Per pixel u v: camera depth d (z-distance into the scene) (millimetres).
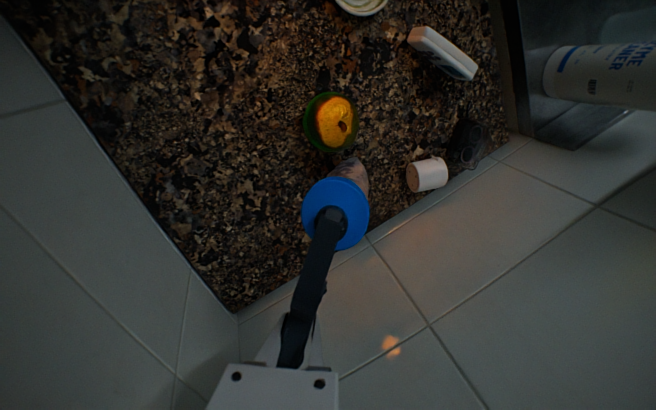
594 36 516
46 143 305
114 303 300
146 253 405
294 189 500
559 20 488
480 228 480
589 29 508
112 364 258
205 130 433
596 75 432
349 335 451
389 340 413
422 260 491
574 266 356
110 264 323
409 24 437
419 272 476
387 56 450
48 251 250
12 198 237
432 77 478
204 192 467
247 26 392
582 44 517
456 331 376
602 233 367
